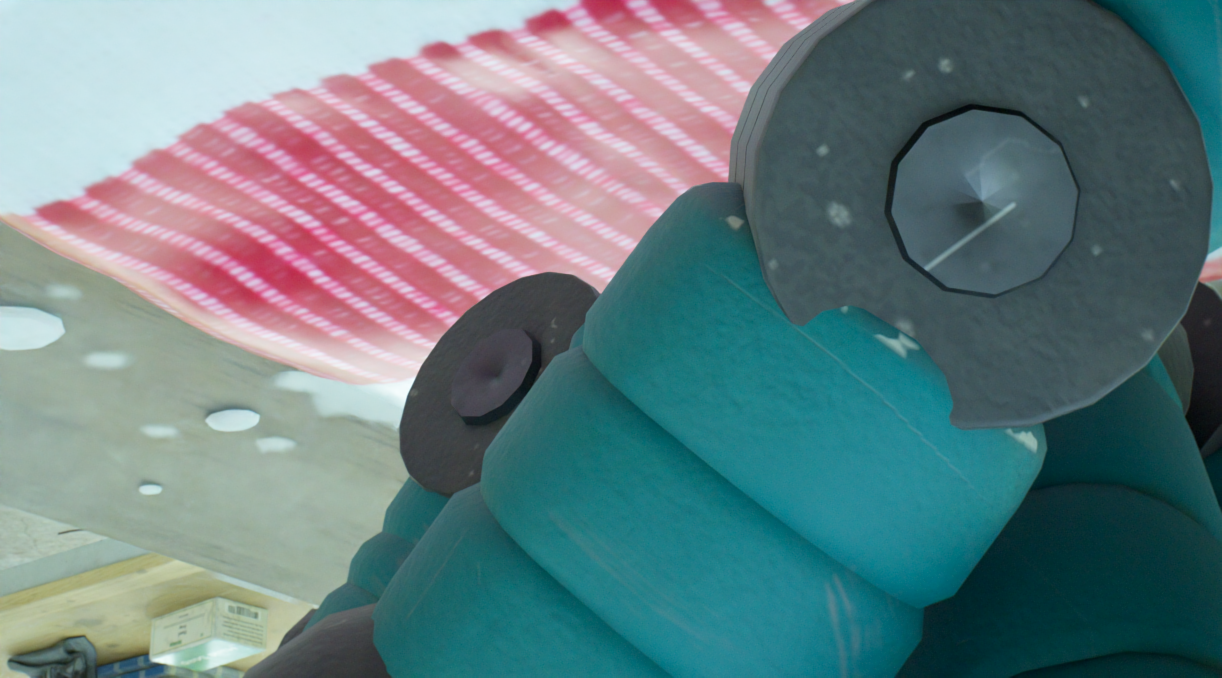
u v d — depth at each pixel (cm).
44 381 33.5
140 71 23.3
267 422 34.9
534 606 8.0
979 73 7.9
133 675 265.3
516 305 12.0
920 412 7.9
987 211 7.9
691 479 7.9
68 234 25.3
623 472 8.0
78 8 22.5
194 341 32.4
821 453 7.8
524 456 8.2
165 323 31.8
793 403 7.9
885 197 7.9
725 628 7.9
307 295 26.9
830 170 7.9
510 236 26.1
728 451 7.9
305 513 38.3
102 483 37.0
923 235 7.9
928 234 7.9
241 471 36.7
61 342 32.3
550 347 11.6
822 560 7.9
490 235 26.1
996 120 7.9
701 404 8.0
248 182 25.2
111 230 25.4
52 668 261.1
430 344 27.9
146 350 32.6
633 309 8.2
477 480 11.3
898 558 8.0
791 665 7.9
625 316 8.3
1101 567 8.9
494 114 24.2
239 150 24.7
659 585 7.9
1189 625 8.8
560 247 26.4
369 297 27.0
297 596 42.0
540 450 8.2
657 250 8.3
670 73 23.4
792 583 7.9
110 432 35.2
